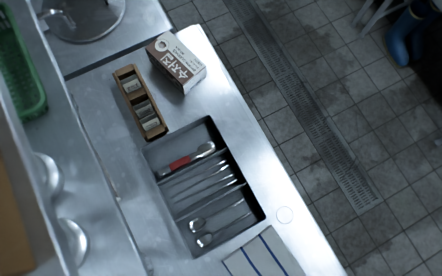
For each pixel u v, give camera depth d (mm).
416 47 2144
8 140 351
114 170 1077
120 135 1110
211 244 1022
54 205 634
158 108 1142
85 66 1176
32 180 342
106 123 1120
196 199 1058
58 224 349
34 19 746
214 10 2259
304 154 2001
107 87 1157
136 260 612
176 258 1010
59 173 607
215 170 1086
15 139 353
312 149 2011
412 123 2087
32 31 736
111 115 1129
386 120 2085
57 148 665
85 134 679
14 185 339
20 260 294
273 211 1061
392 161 2011
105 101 1142
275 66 2159
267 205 1066
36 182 346
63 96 696
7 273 271
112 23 1208
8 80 698
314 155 2002
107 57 1196
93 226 626
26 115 610
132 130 1117
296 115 2068
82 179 650
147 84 1166
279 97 2098
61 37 1189
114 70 1176
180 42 1115
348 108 2098
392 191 1959
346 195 1942
